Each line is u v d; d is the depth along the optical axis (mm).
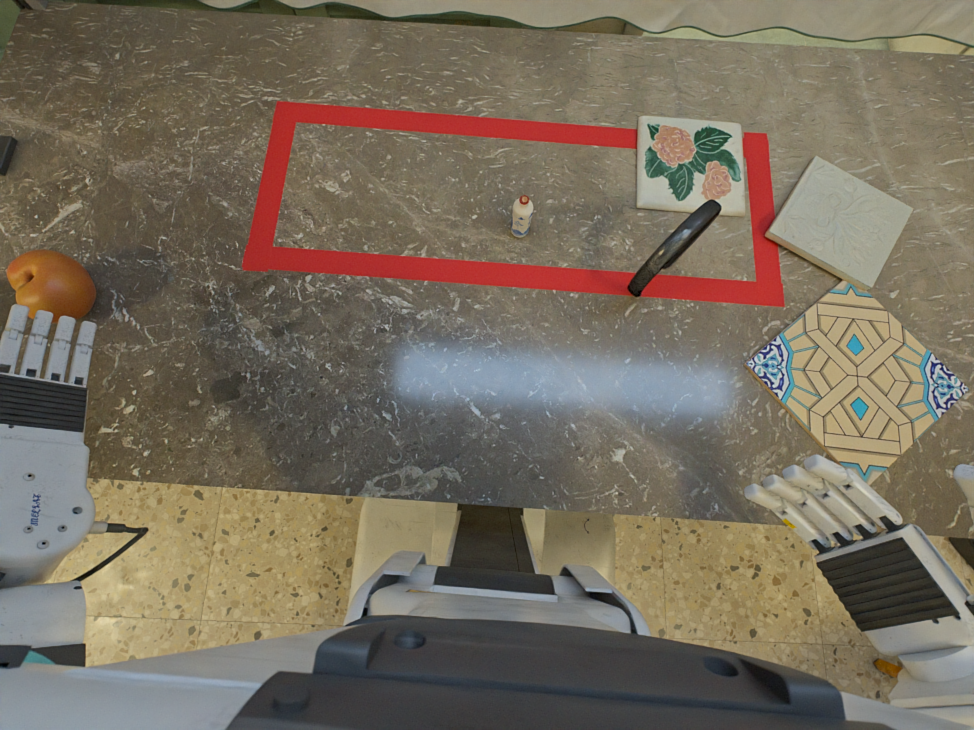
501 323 653
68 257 619
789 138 728
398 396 628
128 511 1337
